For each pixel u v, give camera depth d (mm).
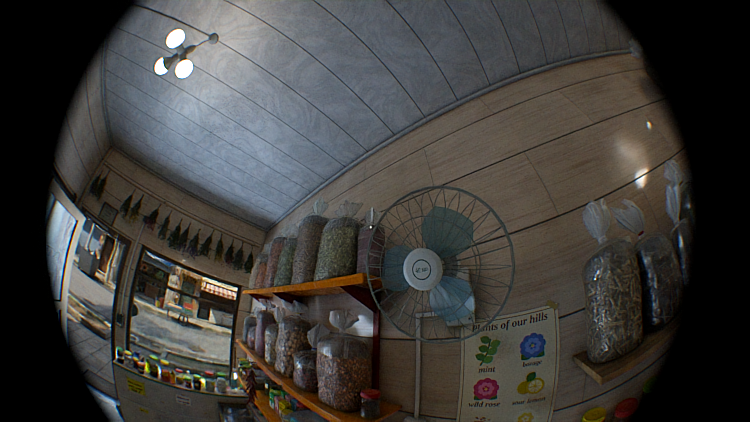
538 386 258
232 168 1419
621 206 224
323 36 613
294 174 1554
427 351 568
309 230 1029
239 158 1326
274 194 1798
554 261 397
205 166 1339
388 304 768
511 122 656
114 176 653
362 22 555
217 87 730
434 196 831
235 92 807
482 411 327
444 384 465
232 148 1218
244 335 1277
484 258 578
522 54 523
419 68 777
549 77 509
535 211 494
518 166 586
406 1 435
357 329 816
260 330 1069
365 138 1242
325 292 963
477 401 360
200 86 671
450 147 871
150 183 1172
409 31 588
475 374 419
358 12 502
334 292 942
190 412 524
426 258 390
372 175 1234
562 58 394
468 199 706
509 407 280
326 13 494
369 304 761
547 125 512
